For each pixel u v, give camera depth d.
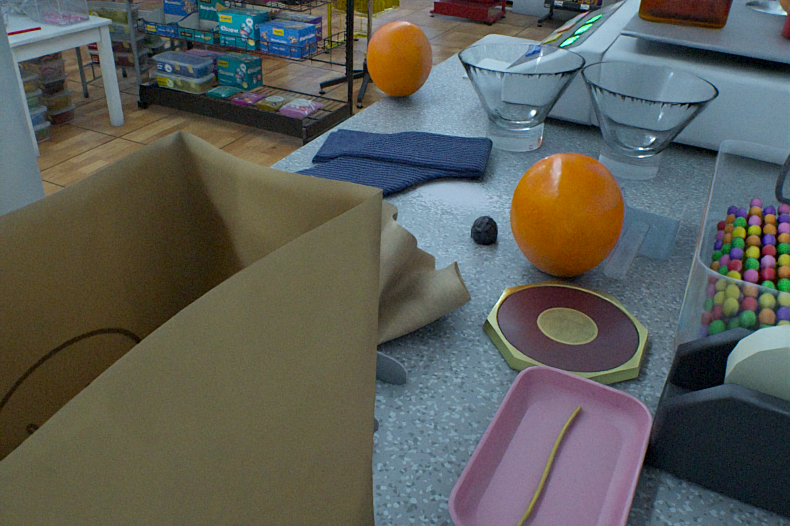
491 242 0.514
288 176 0.215
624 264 0.461
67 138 2.795
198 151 0.240
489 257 0.501
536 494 0.311
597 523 0.302
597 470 0.329
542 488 0.318
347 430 0.243
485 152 0.632
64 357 0.217
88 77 3.503
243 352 0.177
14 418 0.208
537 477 0.324
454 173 0.604
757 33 0.696
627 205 0.579
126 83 3.439
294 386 0.204
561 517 0.305
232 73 3.082
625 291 0.471
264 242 0.234
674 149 0.706
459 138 0.661
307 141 2.769
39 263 0.198
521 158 0.664
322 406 0.222
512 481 0.321
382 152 0.622
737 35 0.680
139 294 0.243
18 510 0.118
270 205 0.225
